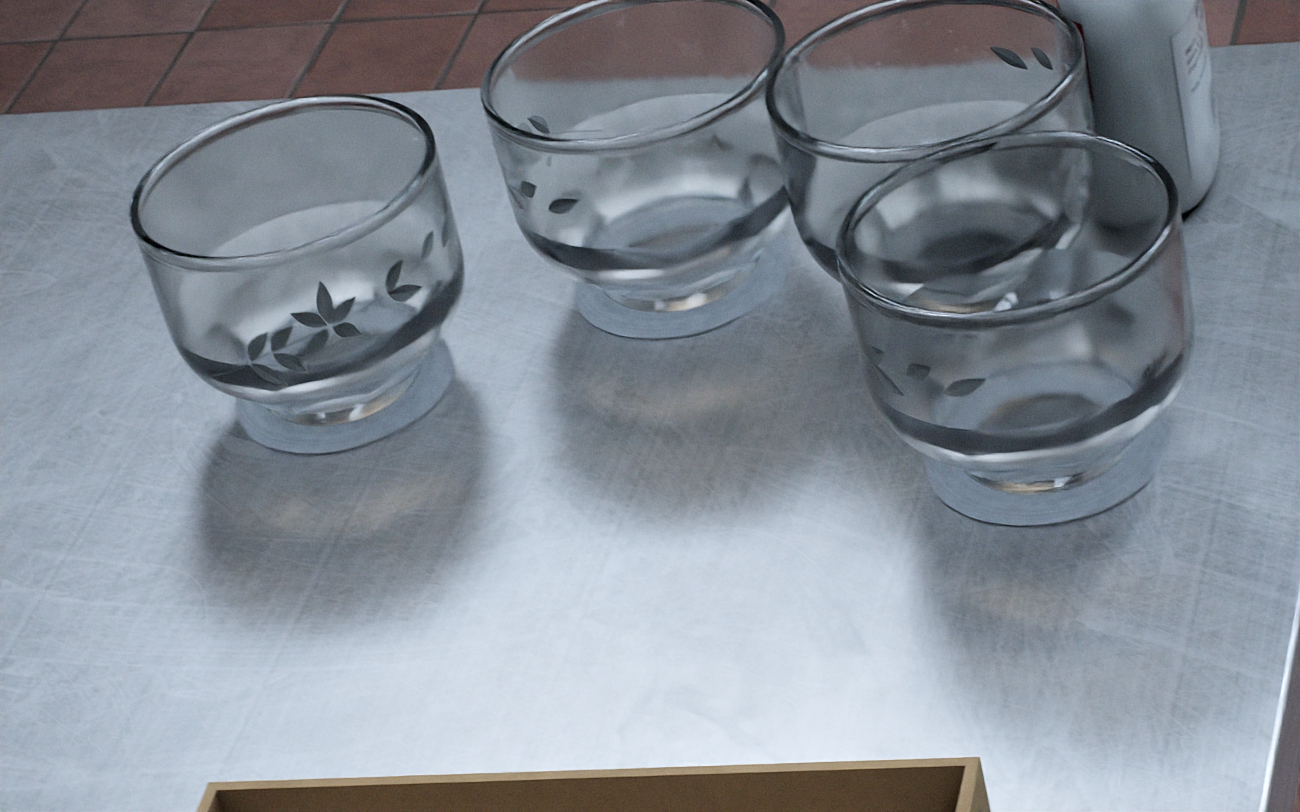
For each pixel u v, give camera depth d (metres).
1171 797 1.353
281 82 3.920
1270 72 1.747
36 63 4.071
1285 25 3.601
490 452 1.622
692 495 1.565
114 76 4.008
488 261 1.751
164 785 1.478
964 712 1.416
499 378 1.668
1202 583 1.450
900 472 1.549
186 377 1.722
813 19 3.798
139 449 1.680
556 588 1.532
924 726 1.414
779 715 1.436
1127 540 1.481
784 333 1.651
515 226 1.772
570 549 1.552
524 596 1.532
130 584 1.596
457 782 1.213
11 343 1.778
